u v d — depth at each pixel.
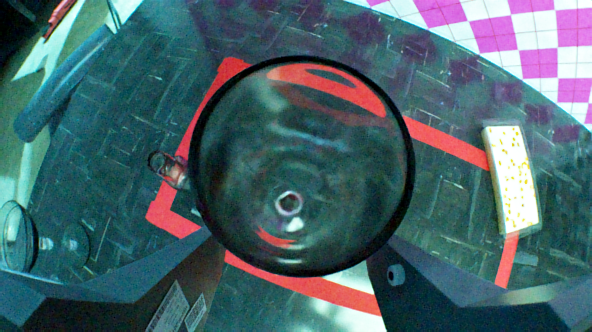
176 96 0.428
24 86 1.631
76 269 0.335
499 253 0.335
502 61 0.428
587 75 0.299
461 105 0.415
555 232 0.335
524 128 0.401
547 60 0.347
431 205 0.365
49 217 0.362
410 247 0.070
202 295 0.068
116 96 0.435
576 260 0.311
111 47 0.479
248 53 0.450
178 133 0.407
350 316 0.321
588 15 0.209
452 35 0.447
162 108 0.422
